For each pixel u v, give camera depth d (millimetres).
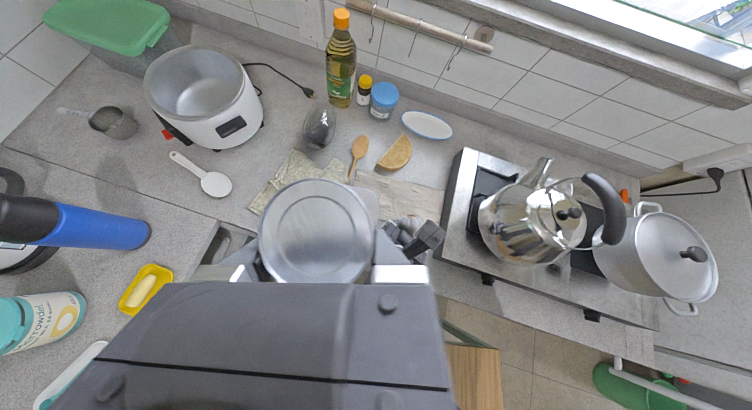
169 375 58
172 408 57
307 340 58
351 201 126
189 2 721
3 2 526
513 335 1420
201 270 113
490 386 678
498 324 1430
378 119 730
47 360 474
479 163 646
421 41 604
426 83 720
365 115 743
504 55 571
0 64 550
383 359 67
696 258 440
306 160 656
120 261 542
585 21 487
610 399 1331
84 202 572
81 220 412
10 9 538
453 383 669
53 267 524
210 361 58
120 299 509
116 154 616
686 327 629
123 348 76
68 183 581
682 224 509
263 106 710
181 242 570
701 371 582
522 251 467
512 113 722
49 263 525
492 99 698
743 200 608
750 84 479
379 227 638
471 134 768
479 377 682
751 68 473
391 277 101
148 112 662
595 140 717
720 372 555
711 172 636
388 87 673
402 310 79
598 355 1442
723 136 584
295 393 54
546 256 455
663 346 659
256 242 135
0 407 446
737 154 585
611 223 352
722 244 617
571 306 632
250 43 777
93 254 540
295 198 129
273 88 734
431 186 693
